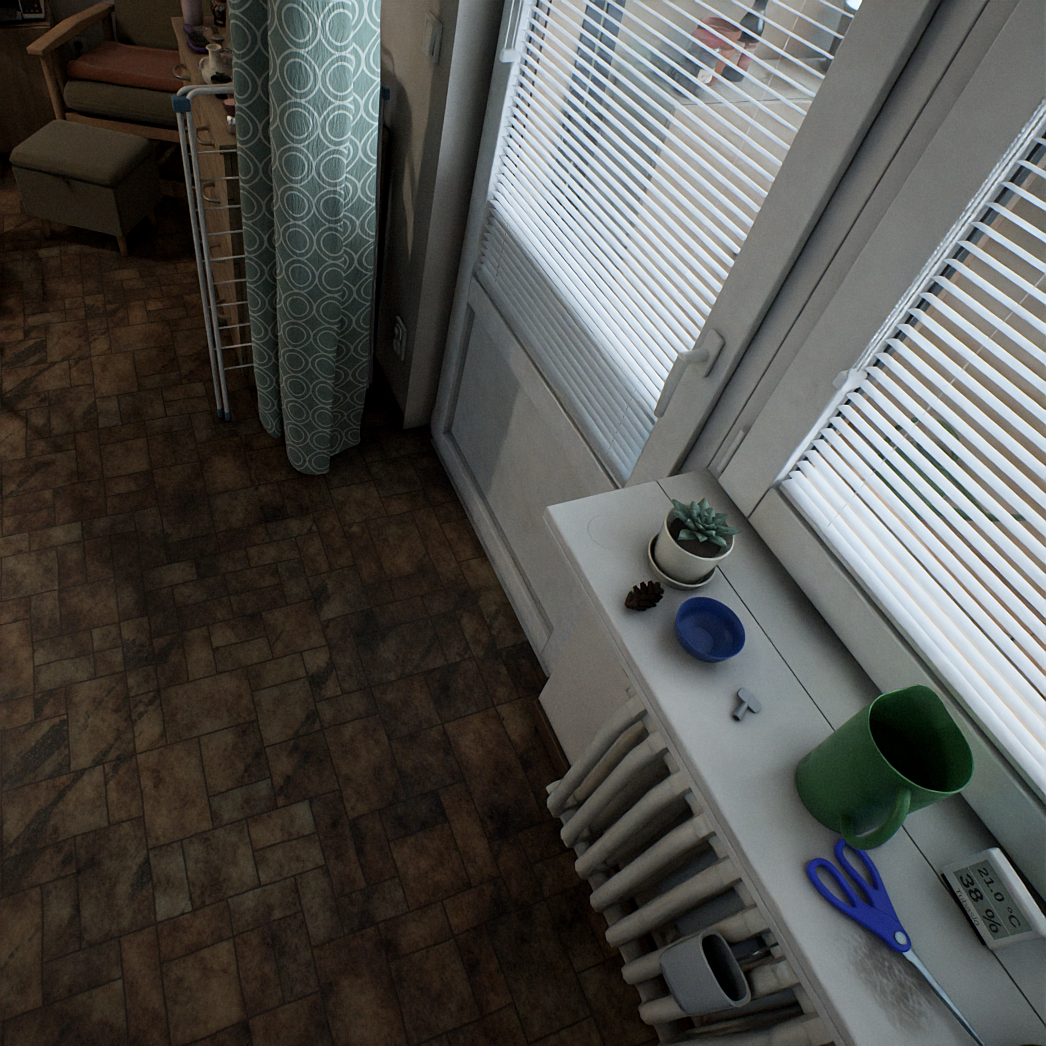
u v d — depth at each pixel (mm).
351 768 1689
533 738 1776
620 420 1388
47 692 1737
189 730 1711
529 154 1511
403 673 1857
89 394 2394
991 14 696
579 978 1457
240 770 1663
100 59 3003
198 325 2672
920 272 756
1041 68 648
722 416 1147
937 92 755
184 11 2314
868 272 843
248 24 1438
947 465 809
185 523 2096
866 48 794
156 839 1552
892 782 727
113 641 1839
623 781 1170
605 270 1379
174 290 2795
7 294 2690
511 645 1937
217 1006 1373
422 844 1595
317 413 2042
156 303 2734
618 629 986
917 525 863
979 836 846
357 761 1701
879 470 887
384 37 1916
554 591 1847
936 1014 725
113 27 3446
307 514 2157
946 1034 715
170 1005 1368
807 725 918
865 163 844
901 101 791
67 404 2356
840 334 893
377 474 2284
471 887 1548
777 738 903
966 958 761
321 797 1641
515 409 1862
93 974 1387
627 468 1397
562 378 1589
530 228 1567
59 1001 1355
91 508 2099
